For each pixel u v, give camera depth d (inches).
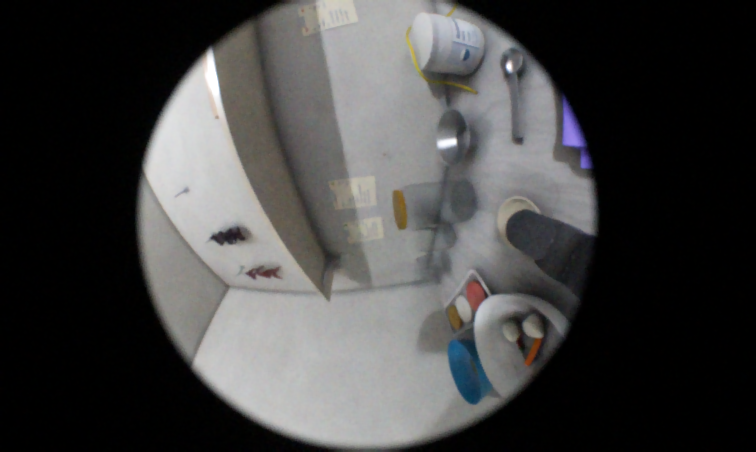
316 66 8.73
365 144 13.76
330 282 22.14
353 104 11.34
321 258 20.46
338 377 15.54
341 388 13.85
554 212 3.79
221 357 14.28
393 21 6.02
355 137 13.28
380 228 20.30
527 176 5.31
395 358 17.67
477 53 4.36
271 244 21.48
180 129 8.16
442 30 3.70
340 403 11.56
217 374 10.53
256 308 27.42
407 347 18.97
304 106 10.98
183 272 18.20
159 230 13.13
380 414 9.75
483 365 5.60
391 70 9.38
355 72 9.45
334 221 19.26
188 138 9.40
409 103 11.34
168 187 12.29
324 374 15.94
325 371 16.43
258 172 9.34
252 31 4.26
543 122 3.16
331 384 14.42
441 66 6.25
